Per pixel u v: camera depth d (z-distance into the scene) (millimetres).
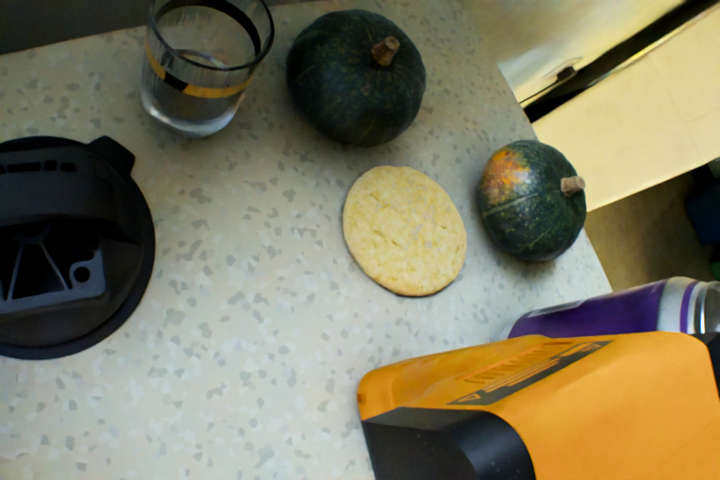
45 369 149
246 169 212
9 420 137
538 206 237
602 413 66
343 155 241
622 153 1152
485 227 277
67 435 146
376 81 203
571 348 96
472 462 56
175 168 196
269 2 287
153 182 189
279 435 184
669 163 1058
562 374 74
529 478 57
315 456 188
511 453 58
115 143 184
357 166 243
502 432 60
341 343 210
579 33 781
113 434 154
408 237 234
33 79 174
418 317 234
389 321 225
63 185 127
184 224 191
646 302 171
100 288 142
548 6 555
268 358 192
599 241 1620
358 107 203
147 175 189
